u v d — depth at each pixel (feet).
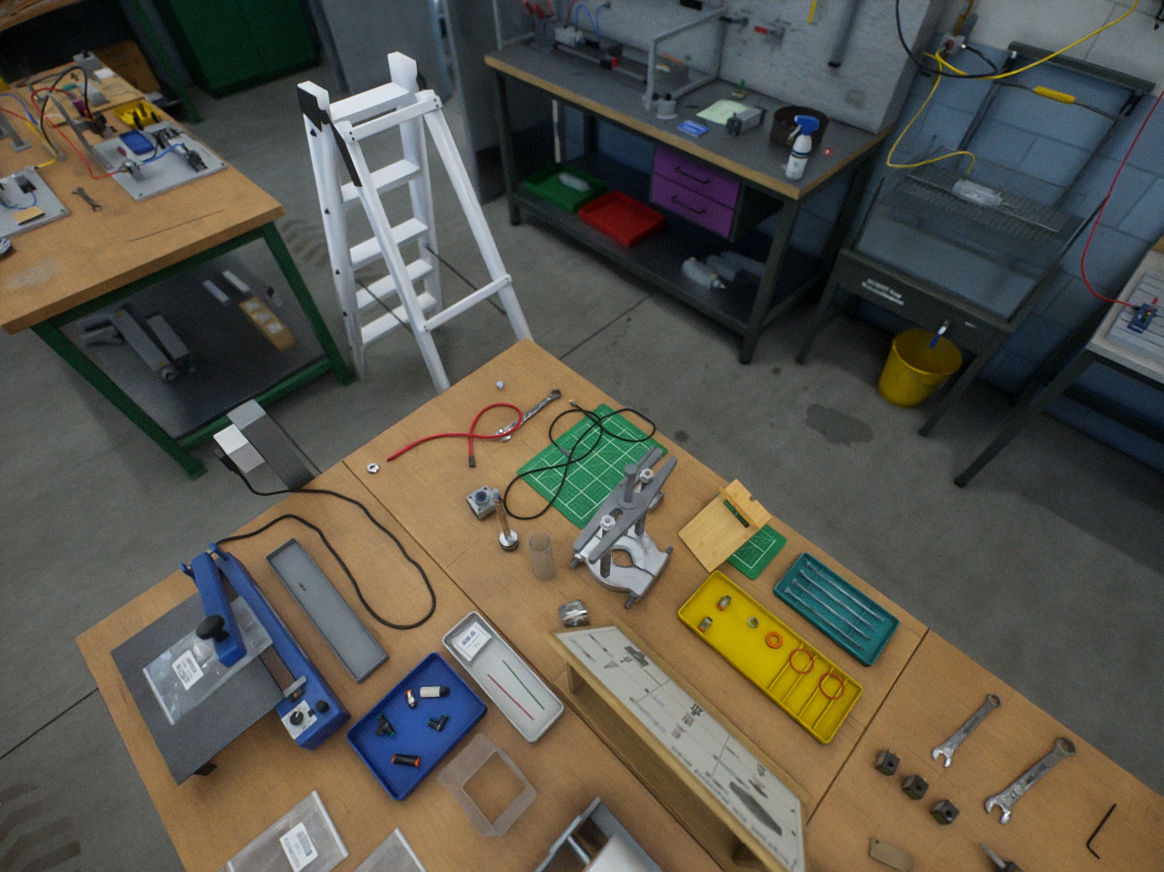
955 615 6.520
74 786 5.535
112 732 5.820
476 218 5.873
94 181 6.695
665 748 2.291
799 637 3.430
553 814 2.952
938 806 2.920
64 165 6.924
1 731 5.822
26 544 7.090
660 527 3.949
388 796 3.001
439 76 13.973
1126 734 5.779
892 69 6.639
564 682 3.305
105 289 5.641
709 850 2.858
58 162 6.969
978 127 6.751
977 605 6.589
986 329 6.554
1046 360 7.866
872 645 3.452
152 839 5.281
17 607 6.607
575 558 3.748
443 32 15.349
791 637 3.482
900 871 2.799
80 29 12.935
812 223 9.145
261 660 3.184
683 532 3.876
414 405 8.422
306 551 3.846
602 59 8.202
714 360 8.955
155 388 7.890
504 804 2.979
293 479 4.121
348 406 8.417
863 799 2.986
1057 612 6.537
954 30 6.305
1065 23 5.789
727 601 3.562
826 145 7.029
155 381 7.968
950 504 7.395
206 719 3.002
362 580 3.722
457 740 3.086
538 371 4.830
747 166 6.725
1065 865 2.815
